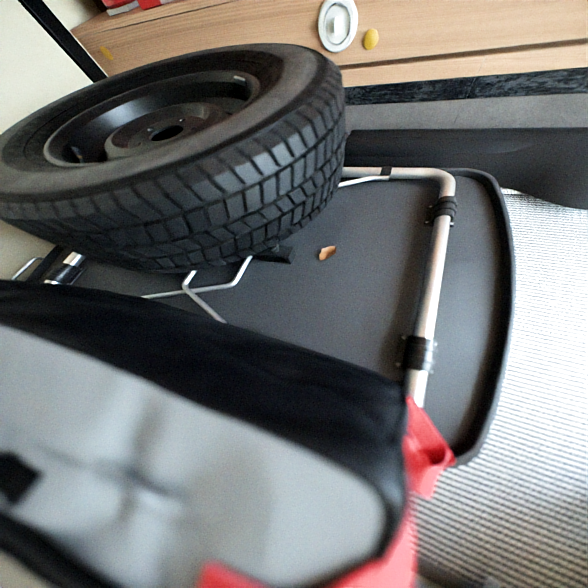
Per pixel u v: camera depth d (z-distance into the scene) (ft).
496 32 1.299
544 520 0.917
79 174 0.864
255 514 0.372
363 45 1.507
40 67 1.850
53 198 0.847
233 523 0.375
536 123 1.659
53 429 0.457
